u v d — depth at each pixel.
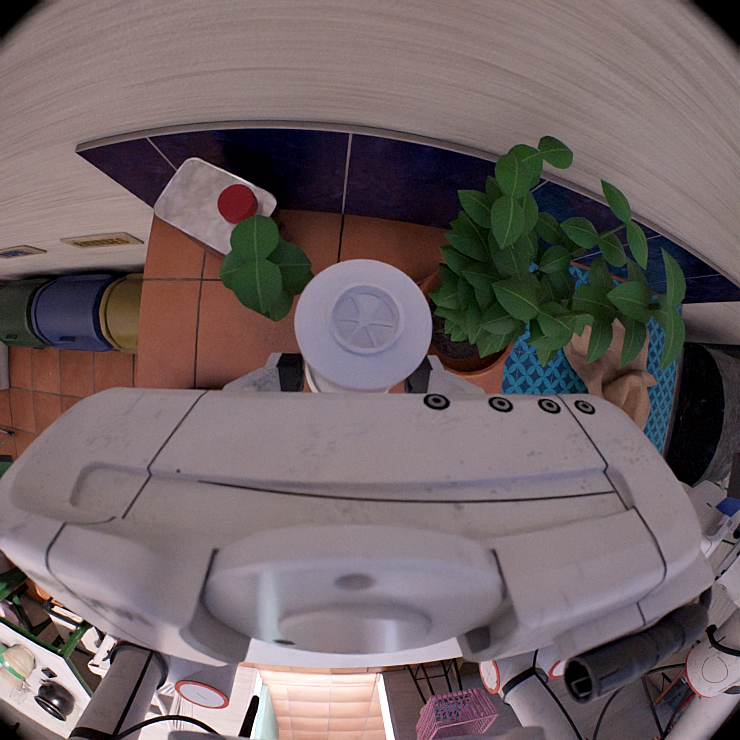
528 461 0.073
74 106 0.140
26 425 1.155
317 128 0.226
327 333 0.107
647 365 0.519
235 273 0.117
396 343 0.109
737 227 0.189
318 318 0.107
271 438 0.078
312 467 0.071
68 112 0.144
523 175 0.161
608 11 0.065
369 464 0.072
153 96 0.163
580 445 0.078
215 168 0.229
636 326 0.126
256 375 0.121
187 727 0.755
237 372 0.438
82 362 1.173
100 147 0.202
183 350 0.425
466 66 0.144
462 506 0.065
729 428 0.486
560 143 0.167
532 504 0.064
